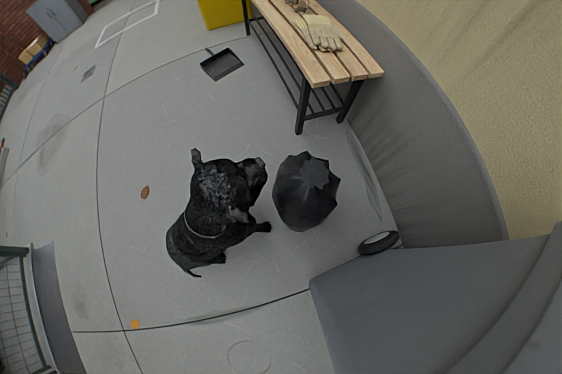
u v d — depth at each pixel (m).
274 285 0.818
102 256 0.843
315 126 1.008
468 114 0.348
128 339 0.727
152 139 1.013
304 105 0.753
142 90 1.124
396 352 0.162
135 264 0.838
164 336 0.746
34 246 0.839
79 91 1.204
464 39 0.256
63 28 1.551
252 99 1.060
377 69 0.565
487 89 0.263
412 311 0.226
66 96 1.212
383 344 0.190
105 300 0.779
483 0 0.156
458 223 0.481
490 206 0.346
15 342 0.550
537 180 0.196
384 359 0.161
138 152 0.995
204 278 0.827
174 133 1.017
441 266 0.300
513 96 0.204
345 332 0.267
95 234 0.875
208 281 0.823
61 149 1.042
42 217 0.899
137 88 1.134
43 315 0.677
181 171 0.958
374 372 0.148
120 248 0.857
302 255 0.849
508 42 0.160
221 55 1.160
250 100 1.058
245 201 0.413
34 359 0.544
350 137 0.991
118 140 1.024
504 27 0.150
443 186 0.519
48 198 0.938
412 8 0.340
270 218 0.893
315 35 0.564
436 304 0.204
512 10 0.116
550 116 0.136
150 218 0.898
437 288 0.240
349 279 0.546
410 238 0.776
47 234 0.867
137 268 0.833
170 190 0.933
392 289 0.337
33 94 1.351
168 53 1.219
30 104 1.295
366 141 0.915
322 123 1.013
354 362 0.182
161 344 0.732
